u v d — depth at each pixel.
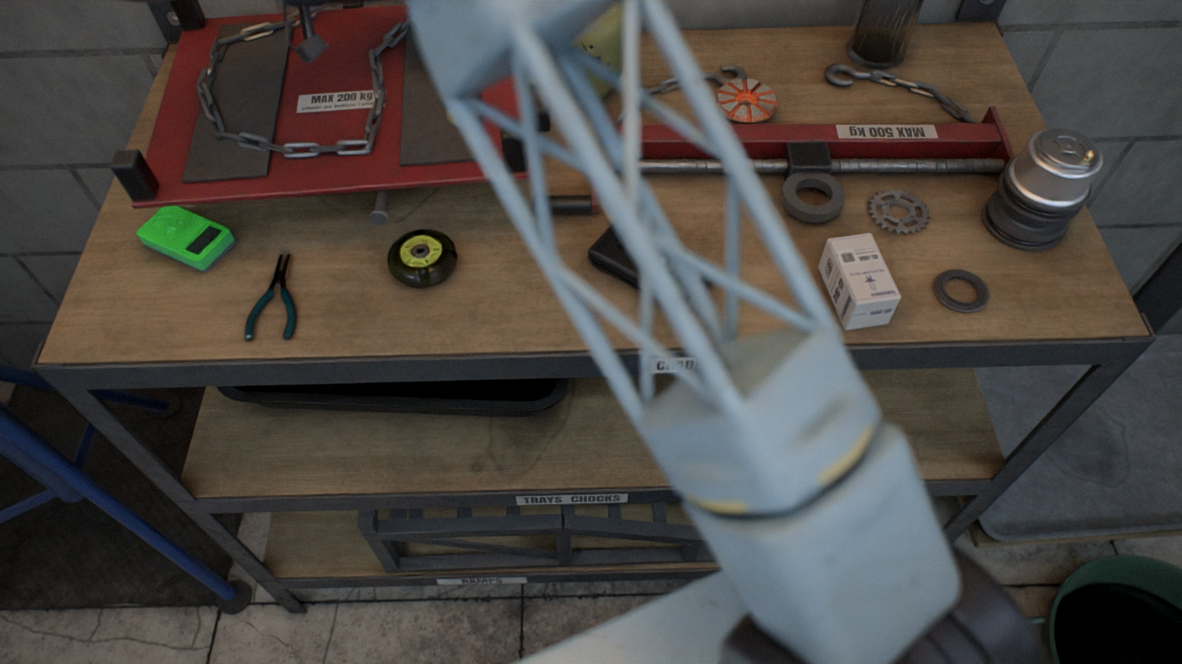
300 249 0.975
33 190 1.455
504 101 0.949
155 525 1.755
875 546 0.409
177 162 0.902
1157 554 1.678
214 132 0.904
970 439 1.215
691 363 0.902
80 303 0.935
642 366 0.454
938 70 1.138
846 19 1.201
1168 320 1.834
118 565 1.707
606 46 1.018
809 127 1.028
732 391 0.380
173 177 0.889
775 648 0.439
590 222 0.991
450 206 1.009
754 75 1.139
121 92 1.284
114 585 1.684
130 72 1.254
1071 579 1.550
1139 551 1.682
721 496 0.405
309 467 1.208
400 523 1.338
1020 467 1.142
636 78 0.382
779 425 0.387
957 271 0.930
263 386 1.284
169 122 0.939
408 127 0.920
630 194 0.370
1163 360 1.783
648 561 1.473
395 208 1.009
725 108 1.060
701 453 0.410
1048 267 0.940
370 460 1.213
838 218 0.987
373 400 1.184
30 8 1.162
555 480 1.190
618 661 0.587
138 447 1.045
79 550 1.727
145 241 0.966
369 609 1.643
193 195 0.873
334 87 0.968
